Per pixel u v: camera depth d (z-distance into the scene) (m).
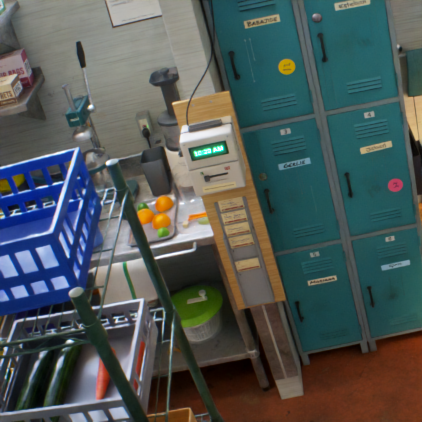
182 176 2.955
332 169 2.834
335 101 2.684
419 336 3.429
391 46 2.612
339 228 2.979
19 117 2.968
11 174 1.369
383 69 2.648
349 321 3.259
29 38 2.796
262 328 2.963
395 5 3.008
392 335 3.347
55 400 1.429
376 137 2.792
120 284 2.694
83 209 1.325
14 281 1.165
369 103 2.712
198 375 1.808
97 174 3.140
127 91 3.003
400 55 3.042
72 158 1.382
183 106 2.389
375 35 2.573
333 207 2.927
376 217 2.983
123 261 2.719
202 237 2.722
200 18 2.360
